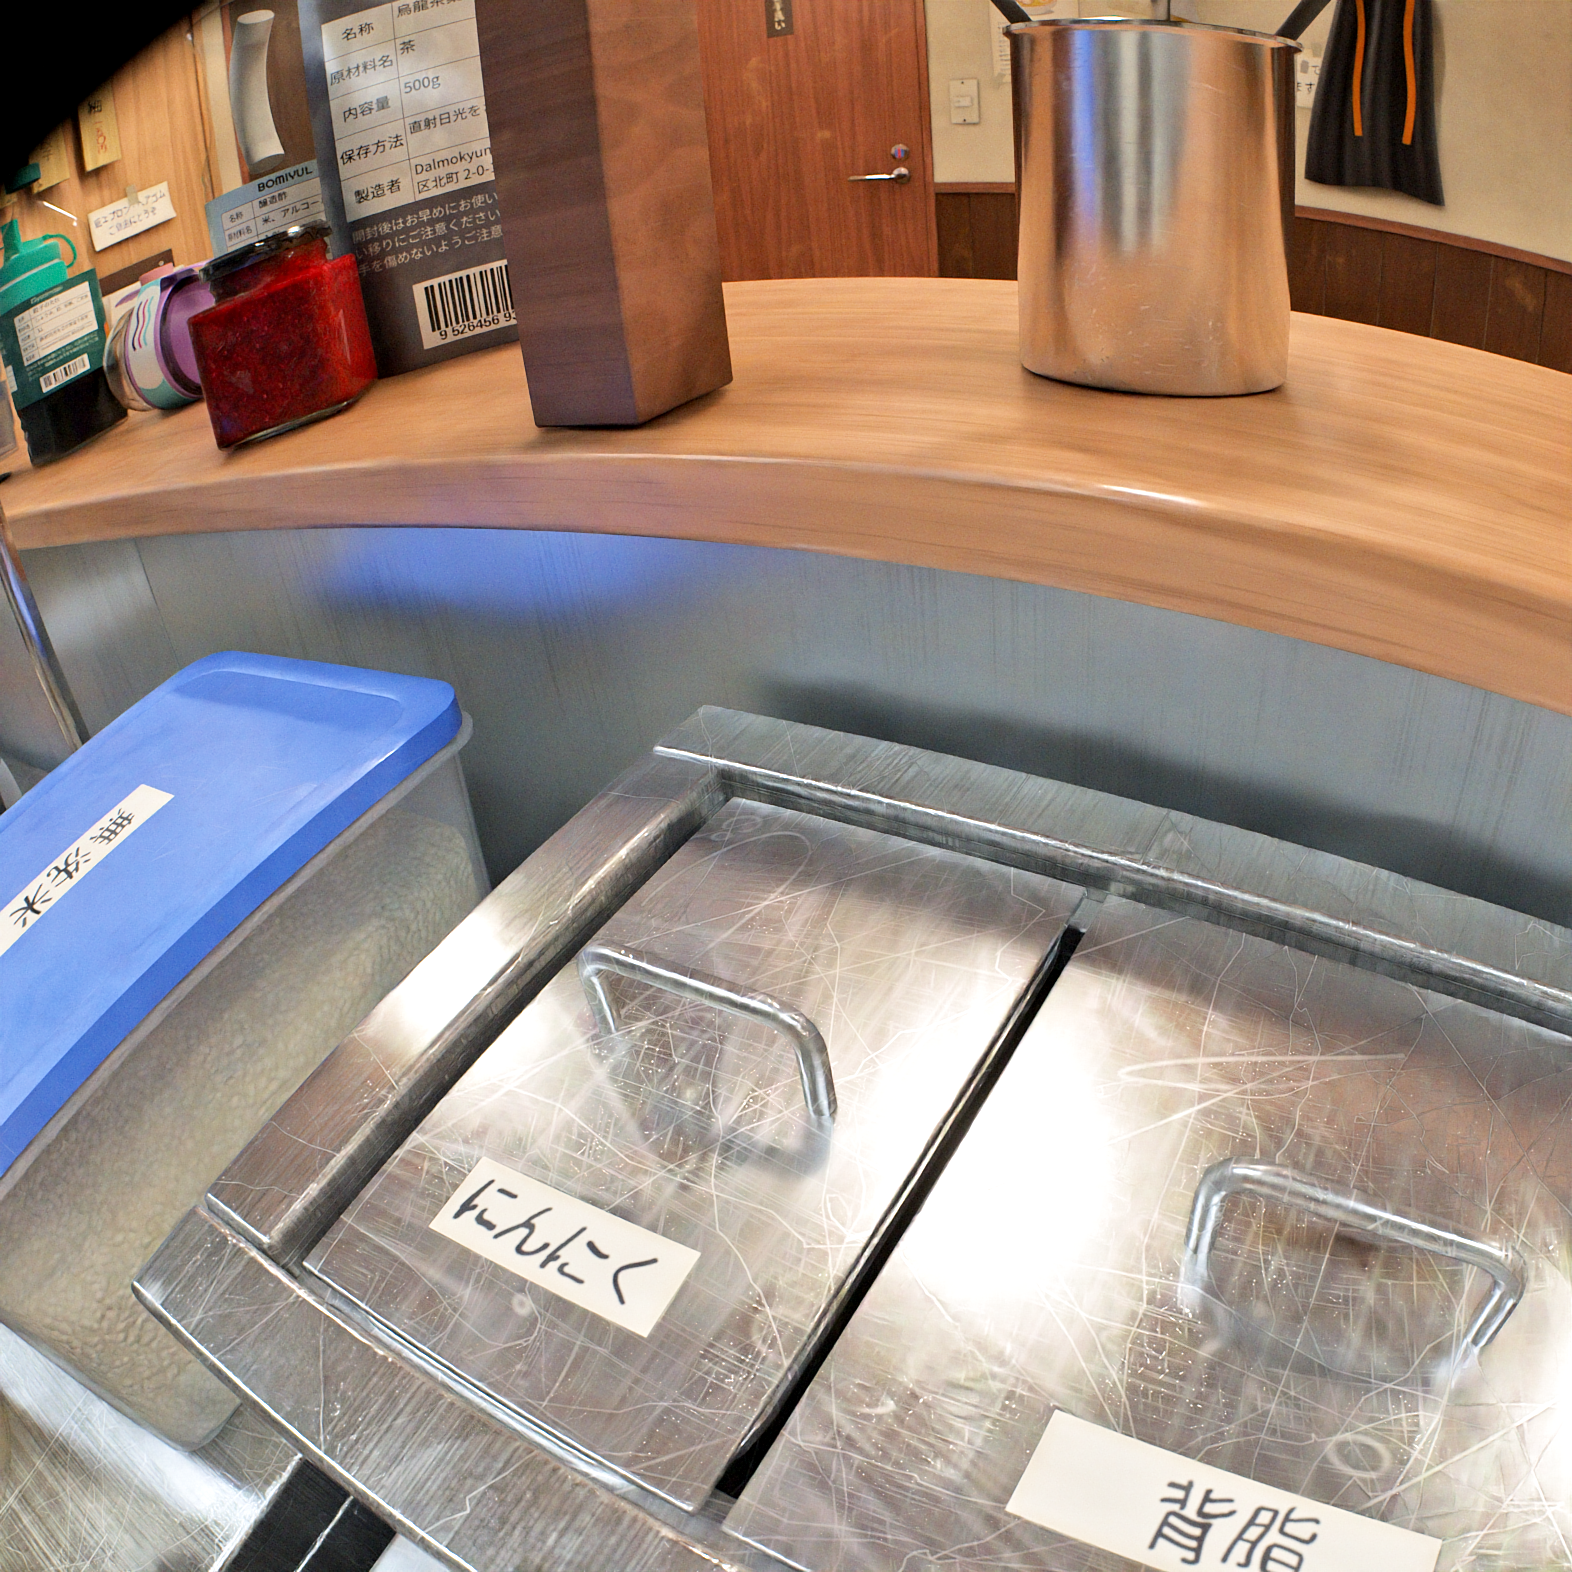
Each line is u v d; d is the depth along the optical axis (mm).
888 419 275
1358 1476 170
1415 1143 217
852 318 394
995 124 1961
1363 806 275
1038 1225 209
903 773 301
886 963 260
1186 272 258
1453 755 253
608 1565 158
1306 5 209
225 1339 184
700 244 271
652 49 214
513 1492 166
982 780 297
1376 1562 158
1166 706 283
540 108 215
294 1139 220
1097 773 308
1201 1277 199
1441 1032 238
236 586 431
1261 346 281
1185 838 277
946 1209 213
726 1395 187
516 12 191
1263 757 280
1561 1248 197
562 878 277
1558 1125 217
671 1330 196
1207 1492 170
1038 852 281
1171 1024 243
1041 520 240
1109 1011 246
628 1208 215
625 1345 194
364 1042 240
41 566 519
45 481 516
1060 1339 192
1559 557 210
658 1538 161
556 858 283
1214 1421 179
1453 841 269
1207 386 284
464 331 438
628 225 243
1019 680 298
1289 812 287
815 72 1987
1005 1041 249
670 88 228
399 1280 203
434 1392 179
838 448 257
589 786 413
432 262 407
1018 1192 215
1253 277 263
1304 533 215
